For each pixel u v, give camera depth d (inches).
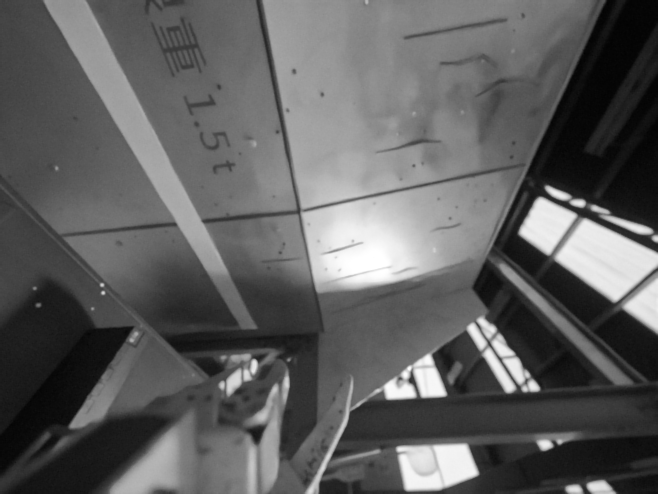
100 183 17.46
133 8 11.48
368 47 13.82
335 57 13.65
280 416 4.34
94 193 17.99
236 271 23.77
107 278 24.27
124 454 1.97
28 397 8.29
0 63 12.76
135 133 15.12
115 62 12.75
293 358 95.08
